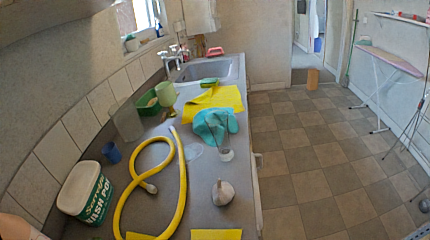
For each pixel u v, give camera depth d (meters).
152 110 0.645
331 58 3.274
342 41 2.521
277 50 2.470
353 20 2.181
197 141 0.534
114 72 0.585
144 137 0.548
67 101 0.315
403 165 1.296
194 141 0.534
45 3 0.092
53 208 0.162
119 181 0.370
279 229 1.001
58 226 0.151
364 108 2.203
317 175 1.381
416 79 1.305
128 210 0.298
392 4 1.392
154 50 0.956
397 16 1.251
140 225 0.272
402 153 1.427
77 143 0.339
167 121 0.634
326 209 1.096
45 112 0.218
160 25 1.061
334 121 2.008
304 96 2.561
